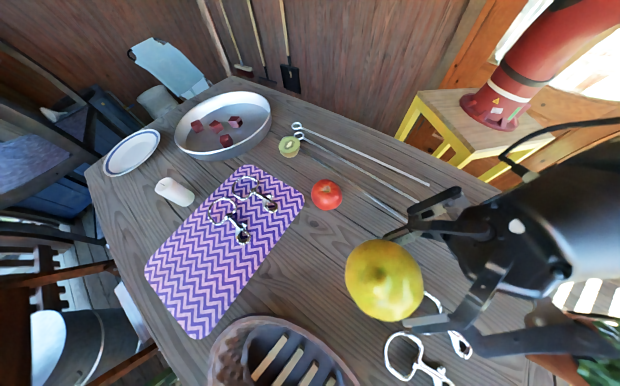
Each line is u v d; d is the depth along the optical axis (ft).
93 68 3.543
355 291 0.400
